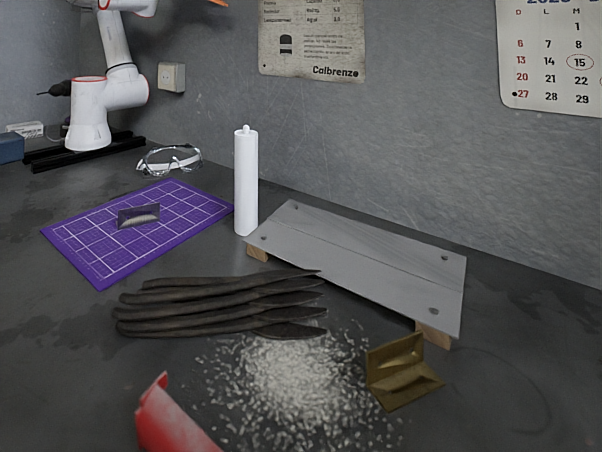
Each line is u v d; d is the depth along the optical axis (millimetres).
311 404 371
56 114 1592
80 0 1183
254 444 333
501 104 634
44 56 1565
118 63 1251
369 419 355
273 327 465
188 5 1208
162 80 1200
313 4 898
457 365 412
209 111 1115
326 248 615
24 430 343
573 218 560
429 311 470
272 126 959
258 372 408
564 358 416
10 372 404
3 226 712
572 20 575
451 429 343
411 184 724
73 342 447
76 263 598
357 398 376
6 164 1038
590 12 561
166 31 1276
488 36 654
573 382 386
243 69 1036
